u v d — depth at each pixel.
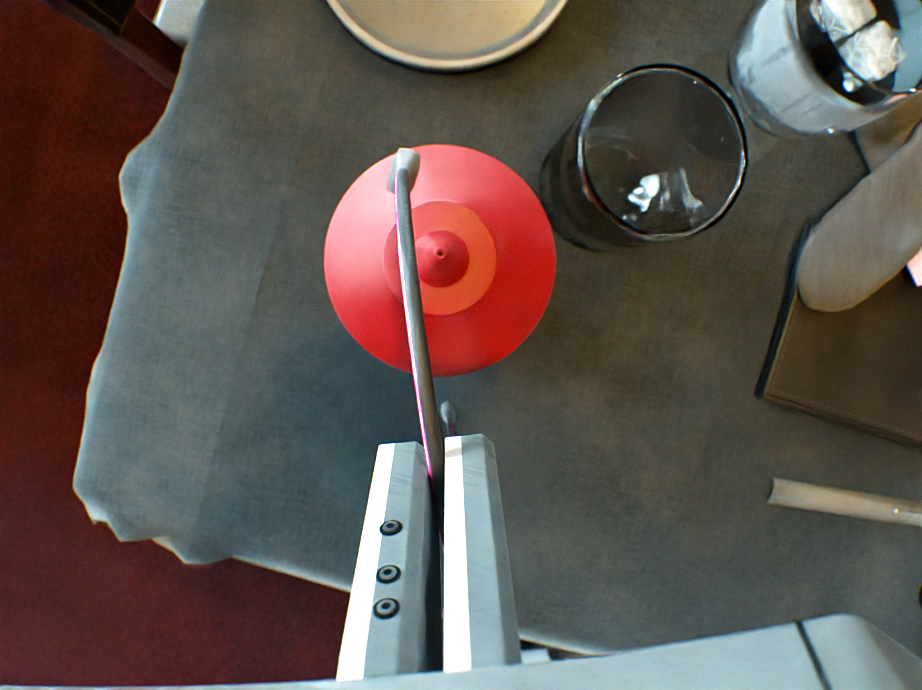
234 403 0.404
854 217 0.382
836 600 0.429
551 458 0.413
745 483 0.418
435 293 0.191
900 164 0.381
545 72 0.388
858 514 0.420
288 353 0.402
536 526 0.417
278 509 0.412
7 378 1.144
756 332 0.408
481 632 0.074
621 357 0.407
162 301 0.396
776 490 0.415
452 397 0.407
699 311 0.406
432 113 0.389
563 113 0.391
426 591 0.091
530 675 0.056
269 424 0.406
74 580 1.187
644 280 0.403
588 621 0.425
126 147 1.108
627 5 0.385
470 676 0.057
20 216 1.115
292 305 0.399
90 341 1.141
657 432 0.413
